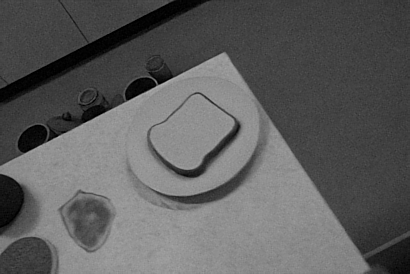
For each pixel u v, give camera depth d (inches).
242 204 20.31
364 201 47.74
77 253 21.29
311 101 56.93
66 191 23.59
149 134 23.10
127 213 21.76
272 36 65.33
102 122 25.69
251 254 18.89
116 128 25.12
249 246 19.11
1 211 22.38
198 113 23.15
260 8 69.46
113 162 23.80
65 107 69.24
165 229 20.70
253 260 18.72
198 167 21.11
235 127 21.84
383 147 50.62
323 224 18.75
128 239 20.94
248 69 63.02
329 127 54.05
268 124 22.38
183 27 72.06
